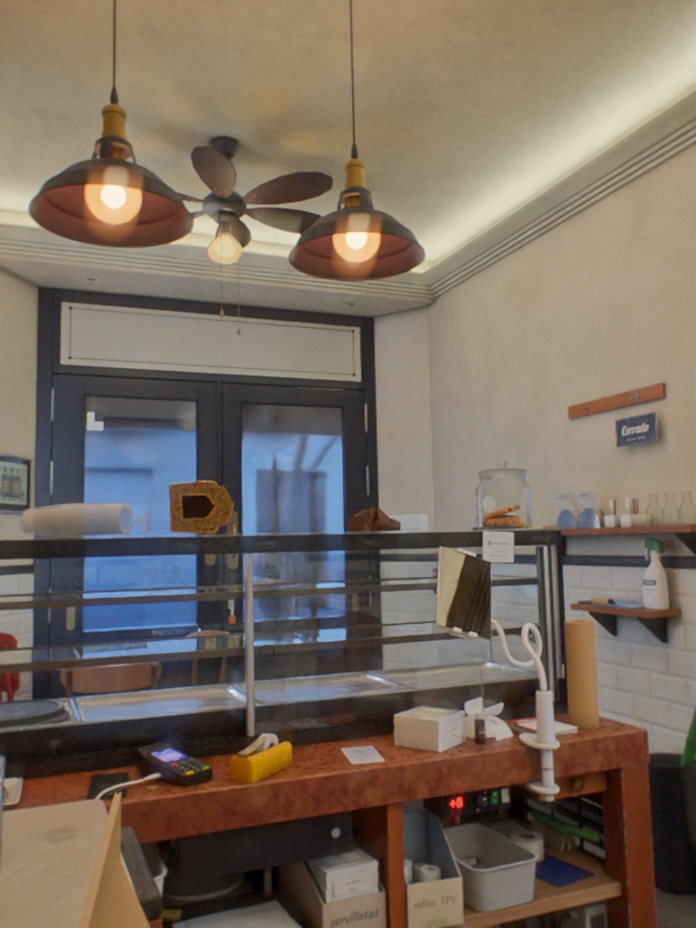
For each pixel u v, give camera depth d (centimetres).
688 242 313.6
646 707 330.0
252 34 274.9
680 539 301.5
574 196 368.3
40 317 454.9
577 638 200.7
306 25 270.7
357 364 525.1
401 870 171.5
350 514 514.0
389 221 202.4
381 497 521.7
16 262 417.2
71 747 172.9
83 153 355.2
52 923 89.8
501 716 209.2
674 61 296.0
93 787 156.1
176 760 164.8
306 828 165.3
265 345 502.5
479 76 302.9
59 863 106.9
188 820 153.8
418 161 369.8
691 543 303.3
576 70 300.4
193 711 184.4
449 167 376.4
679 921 271.8
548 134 347.6
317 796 163.7
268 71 296.6
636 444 332.6
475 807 181.5
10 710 185.6
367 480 519.6
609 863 196.2
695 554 303.5
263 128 337.3
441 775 174.5
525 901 182.5
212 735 184.4
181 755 167.6
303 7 261.6
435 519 498.0
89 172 170.1
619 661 345.1
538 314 403.1
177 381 480.6
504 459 428.9
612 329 352.8
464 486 466.6
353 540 198.1
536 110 327.9
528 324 410.9
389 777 170.0
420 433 508.9
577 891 188.2
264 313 505.7
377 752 180.6
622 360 346.7
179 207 191.9
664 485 323.0
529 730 195.9
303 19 267.6
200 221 432.8
